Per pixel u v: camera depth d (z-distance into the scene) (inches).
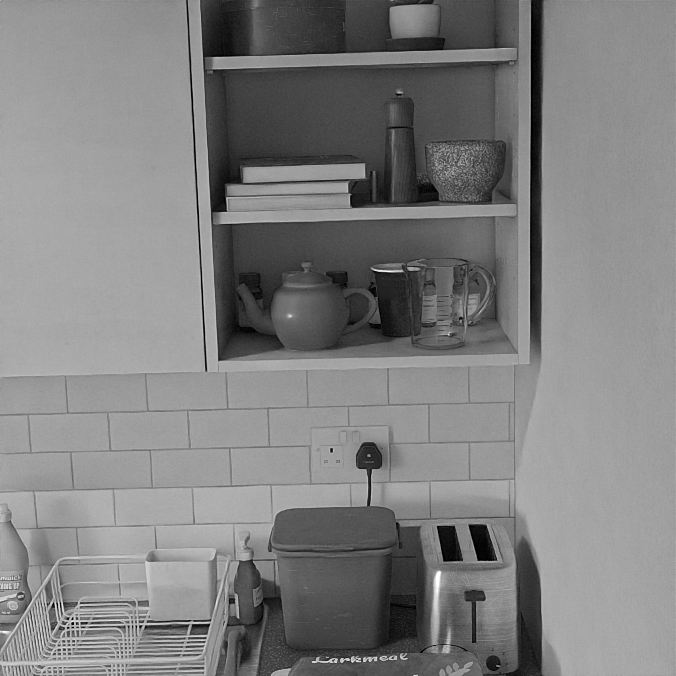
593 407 58.90
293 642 82.67
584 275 60.33
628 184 50.17
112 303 74.36
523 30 70.82
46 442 89.47
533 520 80.68
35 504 90.44
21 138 72.46
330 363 74.92
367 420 88.80
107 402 88.80
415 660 70.01
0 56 71.53
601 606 58.28
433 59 71.68
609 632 56.55
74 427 89.21
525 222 73.03
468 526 83.95
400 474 89.59
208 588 85.08
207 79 73.38
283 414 88.80
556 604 71.96
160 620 85.71
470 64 79.41
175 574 84.85
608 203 54.21
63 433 89.32
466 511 90.08
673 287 43.46
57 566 86.30
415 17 74.58
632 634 51.69
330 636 82.24
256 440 89.22
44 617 82.41
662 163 44.57
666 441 45.03
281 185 73.80
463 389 88.24
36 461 89.77
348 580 81.15
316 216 73.61
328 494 89.97
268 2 72.36
